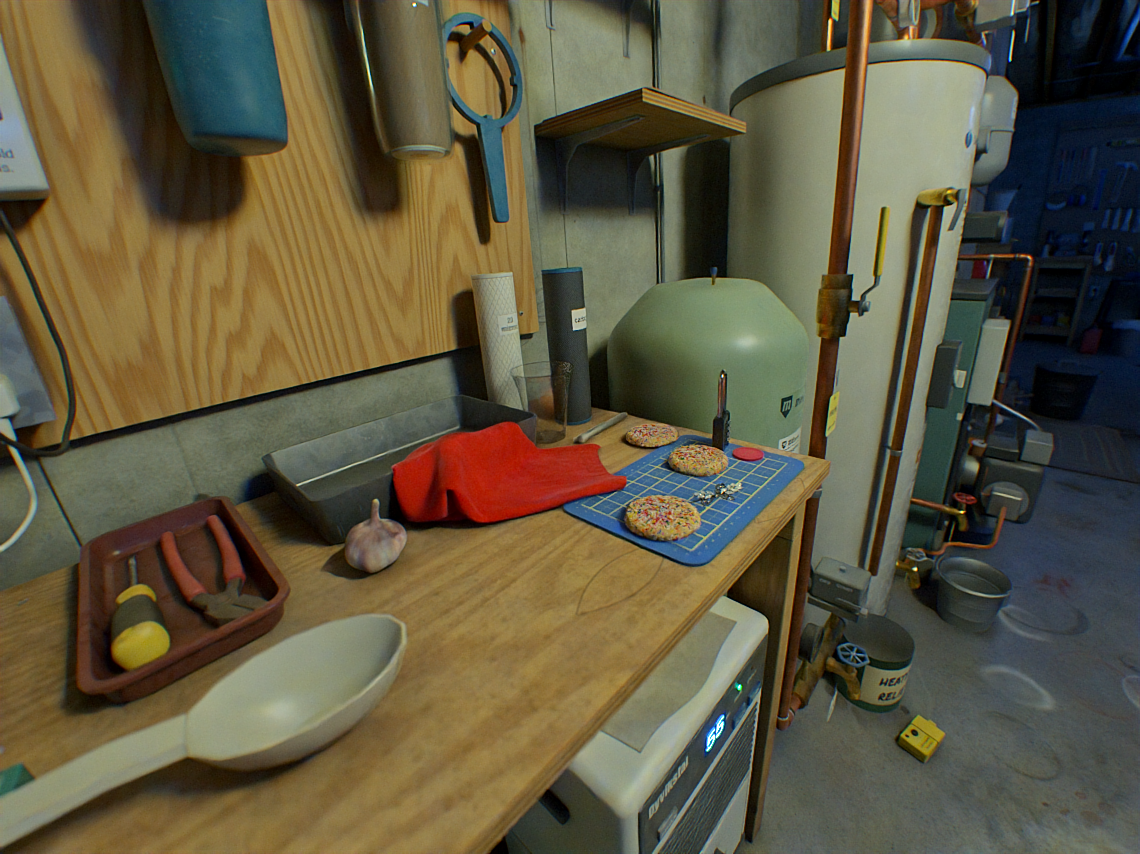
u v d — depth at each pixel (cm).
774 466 57.6
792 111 85.6
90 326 44.9
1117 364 367.3
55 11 38.1
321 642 30.6
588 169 92.6
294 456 59.8
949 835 84.0
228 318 53.5
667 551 43.0
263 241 54.5
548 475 58.5
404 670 32.5
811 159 86.0
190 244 49.5
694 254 126.9
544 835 59.5
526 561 43.5
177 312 49.9
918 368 96.6
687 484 54.8
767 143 91.3
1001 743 99.0
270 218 54.5
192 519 52.2
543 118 82.2
